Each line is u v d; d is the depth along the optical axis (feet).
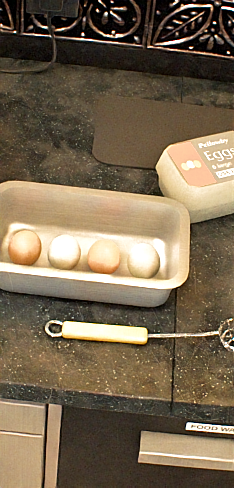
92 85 5.058
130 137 4.769
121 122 4.844
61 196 4.169
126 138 4.760
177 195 4.303
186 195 4.258
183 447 3.954
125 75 5.149
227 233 4.382
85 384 3.725
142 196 4.184
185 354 3.876
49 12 4.834
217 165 4.341
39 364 3.769
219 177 4.290
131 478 4.288
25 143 4.680
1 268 3.815
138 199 4.169
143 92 5.058
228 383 3.794
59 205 4.201
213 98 5.084
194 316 4.020
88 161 4.631
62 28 5.027
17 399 3.769
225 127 4.901
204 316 4.025
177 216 4.155
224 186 4.282
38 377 3.725
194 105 5.004
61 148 4.679
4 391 3.736
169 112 4.940
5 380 3.698
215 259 4.261
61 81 5.057
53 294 3.983
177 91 5.095
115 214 4.218
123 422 3.956
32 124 4.786
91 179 4.544
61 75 5.095
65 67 5.149
